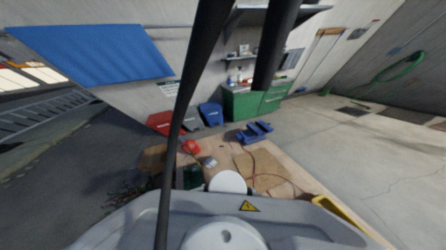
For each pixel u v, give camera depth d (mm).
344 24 1316
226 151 421
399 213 686
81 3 609
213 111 1365
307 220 68
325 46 1511
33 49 631
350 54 1864
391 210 701
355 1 1127
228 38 926
